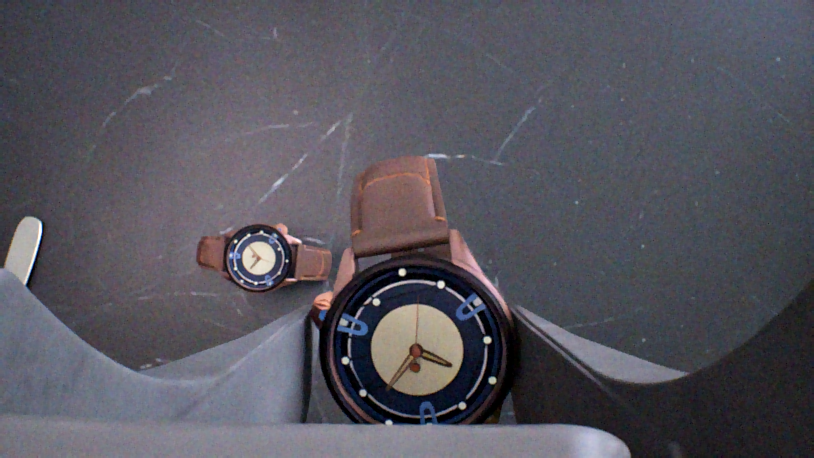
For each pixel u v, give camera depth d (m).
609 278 0.452
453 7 0.456
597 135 0.458
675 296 0.455
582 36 0.461
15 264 0.419
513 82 0.455
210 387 0.081
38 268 0.425
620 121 0.460
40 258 0.425
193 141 0.437
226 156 0.438
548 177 0.453
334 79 0.446
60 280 0.425
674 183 0.460
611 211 0.455
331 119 0.445
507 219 0.450
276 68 0.444
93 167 0.431
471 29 0.456
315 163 0.442
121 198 0.431
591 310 0.450
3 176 0.426
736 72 0.469
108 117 0.434
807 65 0.473
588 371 0.090
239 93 0.441
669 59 0.465
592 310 0.450
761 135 0.467
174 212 0.433
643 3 0.466
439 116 0.450
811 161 0.469
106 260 0.428
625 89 0.461
